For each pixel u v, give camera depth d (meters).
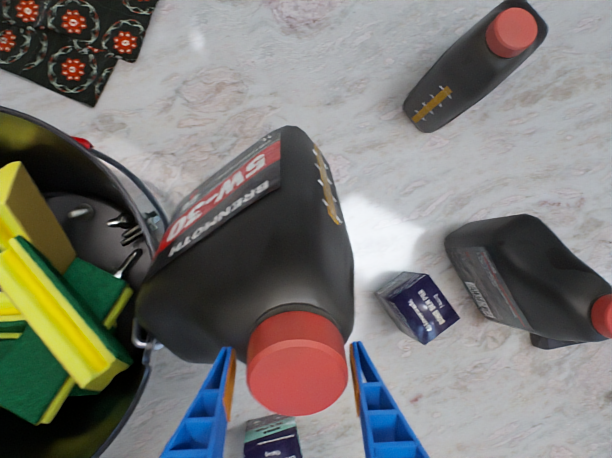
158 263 0.282
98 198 0.592
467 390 0.609
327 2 0.634
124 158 0.603
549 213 0.632
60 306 0.416
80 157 0.419
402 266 0.615
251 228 0.231
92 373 0.399
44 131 0.394
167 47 0.616
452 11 0.643
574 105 0.644
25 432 0.476
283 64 0.624
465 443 0.604
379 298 0.590
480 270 0.534
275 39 0.626
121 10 0.603
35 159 0.486
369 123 0.625
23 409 0.435
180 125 0.610
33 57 0.590
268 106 0.619
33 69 0.594
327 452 0.593
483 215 0.626
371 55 0.632
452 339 0.612
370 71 0.630
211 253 0.240
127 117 0.607
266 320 0.181
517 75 0.642
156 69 0.614
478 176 0.629
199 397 0.179
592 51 0.651
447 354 0.610
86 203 0.592
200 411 0.181
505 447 0.607
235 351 0.207
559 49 0.649
